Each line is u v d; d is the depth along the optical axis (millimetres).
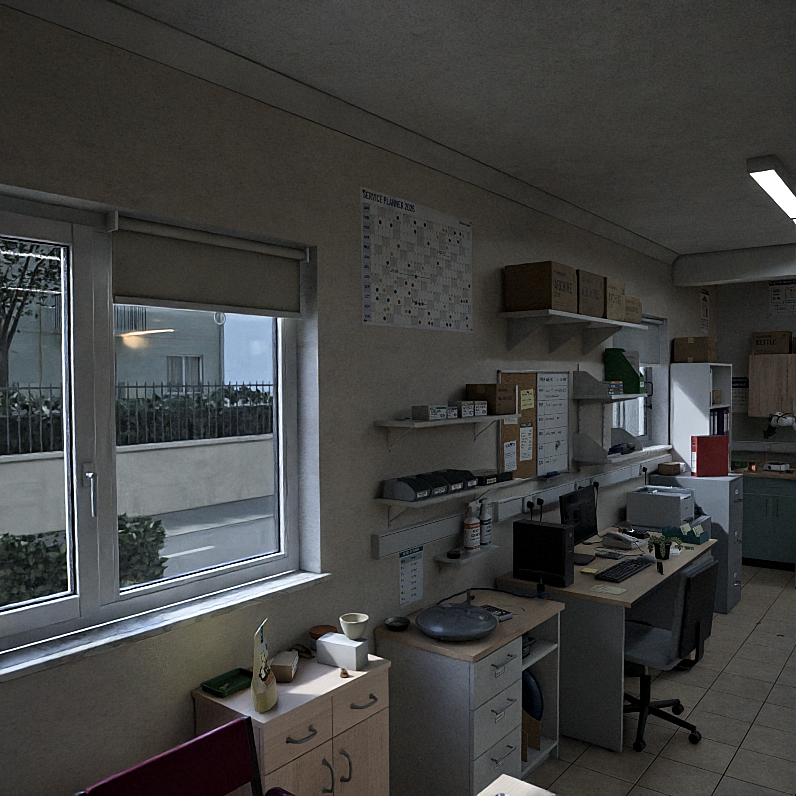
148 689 2116
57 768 1890
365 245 2884
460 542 3466
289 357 2720
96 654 1984
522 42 2191
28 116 1817
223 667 2340
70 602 2021
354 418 2845
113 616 2149
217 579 2460
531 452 4013
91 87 1953
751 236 5199
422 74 2427
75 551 2052
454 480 3131
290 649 2530
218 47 2191
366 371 2900
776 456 6933
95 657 1982
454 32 2126
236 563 2559
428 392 3242
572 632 3440
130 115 2050
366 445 2905
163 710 2157
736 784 3016
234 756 1870
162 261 2230
